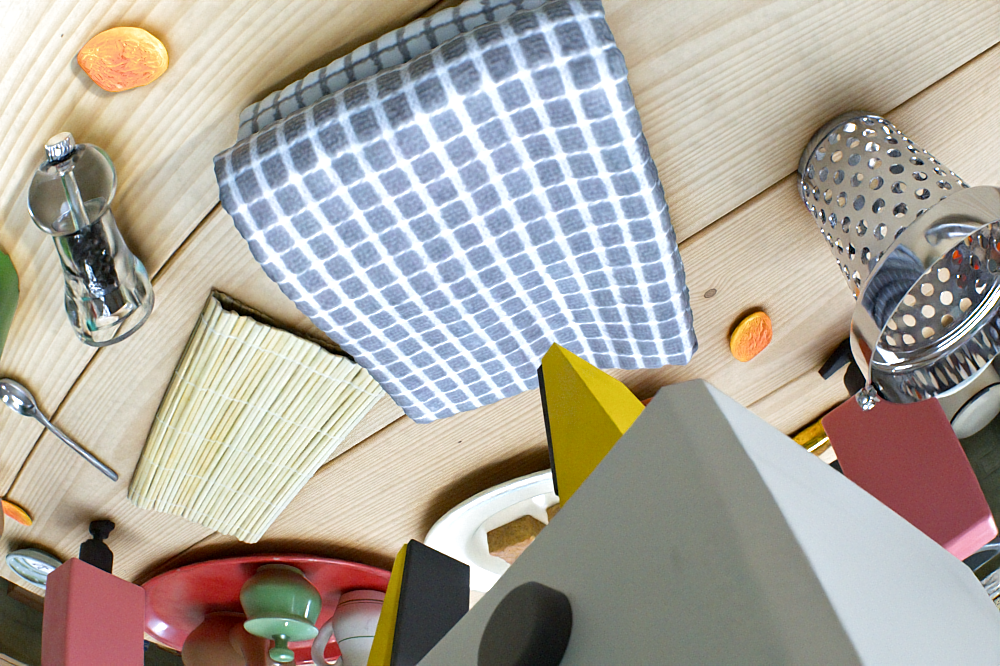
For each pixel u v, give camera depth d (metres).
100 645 0.369
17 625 1.746
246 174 0.201
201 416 0.366
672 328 0.266
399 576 0.104
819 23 0.243
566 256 0.240
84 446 0.385
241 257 0.298
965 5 0.229
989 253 0.248
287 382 0.355
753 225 0.331
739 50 0.253
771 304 0.381
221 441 0.390
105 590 0.404
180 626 0.660
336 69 0.215
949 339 0.276
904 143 0.252
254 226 0.209
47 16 0.180
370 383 0.363
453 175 0.207
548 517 0.502
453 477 0.467
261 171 0.200
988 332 0.262
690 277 0.354
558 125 0.196
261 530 0.471
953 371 0.272
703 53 0.253
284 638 0.501
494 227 0.226
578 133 0.197
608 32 0.180
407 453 0.436
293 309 0.328
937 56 0.255
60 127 0.221
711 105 0.274
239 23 0.213
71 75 0.205
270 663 0.581
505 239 0.231
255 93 0.238
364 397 0.370
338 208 0.209
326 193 0.205
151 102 0.228
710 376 0.424
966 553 0.307
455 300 0.249
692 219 0.323
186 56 0.217
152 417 0.373
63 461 0.395
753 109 0.277
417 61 0.190
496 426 0.428
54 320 0.300
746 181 0.309
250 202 0.204
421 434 0.422
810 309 0.390
